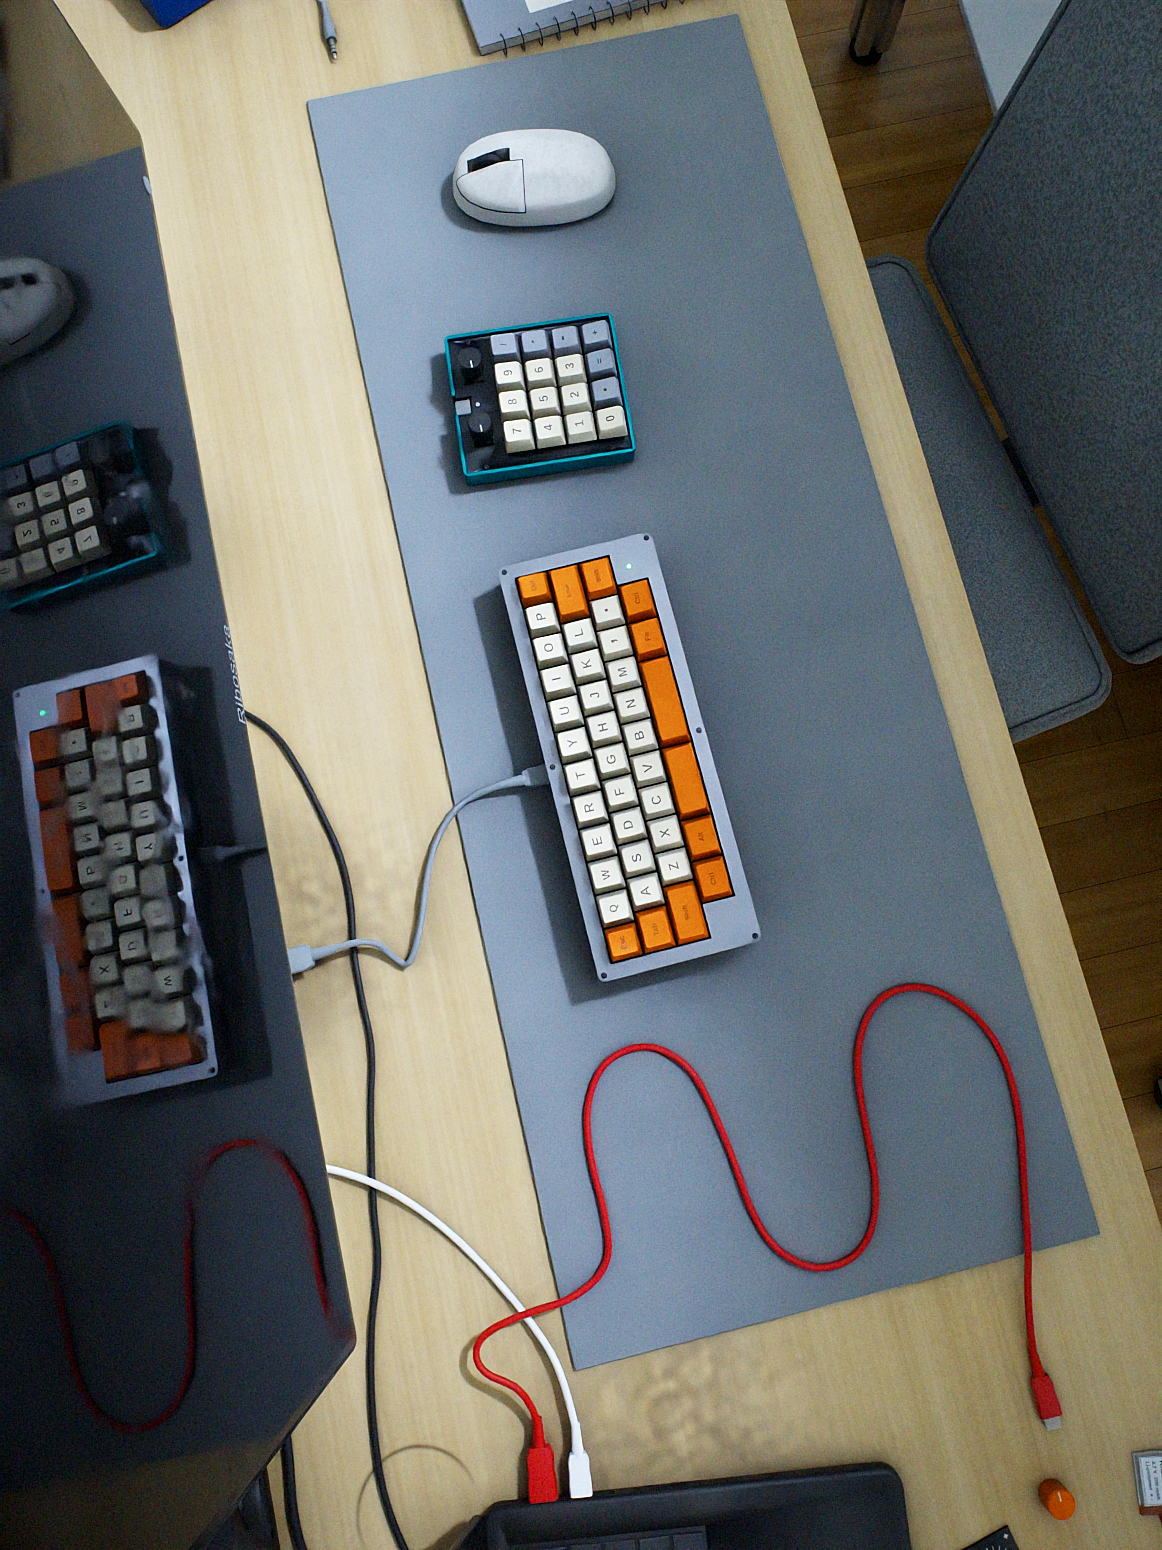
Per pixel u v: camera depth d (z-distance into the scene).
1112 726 1.442
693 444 0.713
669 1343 0.616
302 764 0.676
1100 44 0.743
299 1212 0.406
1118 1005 1.377
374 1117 0.639
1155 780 1.429
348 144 0.751
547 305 0.730
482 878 0.662
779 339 0.727
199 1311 0.316
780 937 0.657
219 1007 0.380
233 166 0.751
